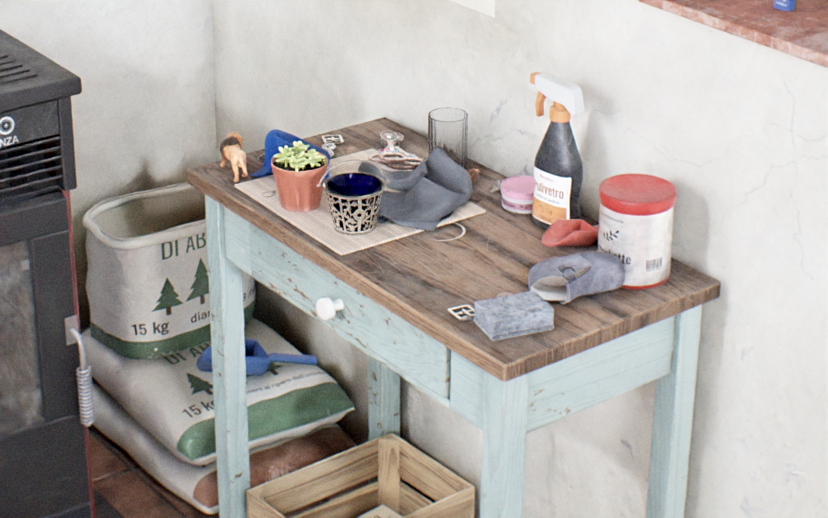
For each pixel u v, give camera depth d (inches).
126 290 133.01
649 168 103.99
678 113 101.05
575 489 115.71
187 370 133.97
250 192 112.05
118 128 142.31
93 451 139.31
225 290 117.50
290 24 134.77
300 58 134.49
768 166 95.76
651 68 102.28
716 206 99.75
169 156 145.89
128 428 136.16
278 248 110.08
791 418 97.50
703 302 98.94
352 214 104.96
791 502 98.69
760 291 97.91
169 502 132.58
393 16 123.11
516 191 108.80
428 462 125.81
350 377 137.21
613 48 104.72
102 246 133.90
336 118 131.77
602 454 112.64
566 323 95.05
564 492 116.79
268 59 138.52
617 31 104.15
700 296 98.64
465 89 117.80
